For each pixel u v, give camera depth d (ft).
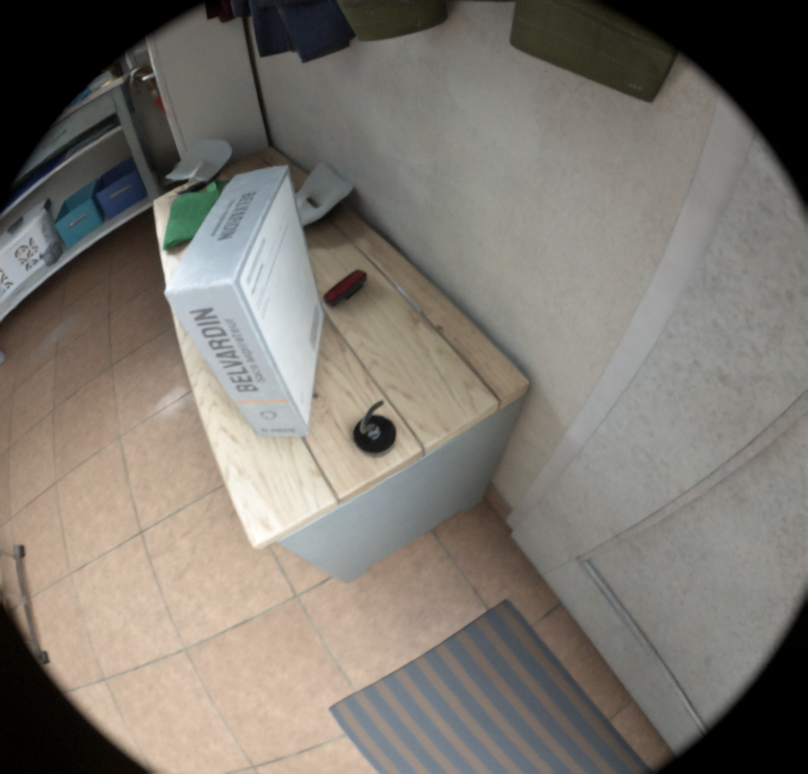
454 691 2.155
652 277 0.860
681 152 0.581
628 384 1.138
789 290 0.474
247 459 1.447
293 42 1.193
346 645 2.374
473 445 1.748
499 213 1.290
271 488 1.385
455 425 1.489
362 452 1.423
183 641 2.327
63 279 5.019
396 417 1.517
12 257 3.539
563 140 0.860
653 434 1.072
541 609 2.436
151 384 3.595
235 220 0.975
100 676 2.034
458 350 1.672
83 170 4.381
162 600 2.492
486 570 2.619
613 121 0.685
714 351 0.741
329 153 2.244
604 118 0.701
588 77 0.526
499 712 2.042
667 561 1.274
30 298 4.945
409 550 2.726
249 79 2.456
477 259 1.571
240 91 2.511
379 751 1.919
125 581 2.547
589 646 2.243
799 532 0.624
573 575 2.061
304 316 1.460
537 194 1.079
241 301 0.888
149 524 2.829
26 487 2.967
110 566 2.605
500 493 2.663
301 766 1.840
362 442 1.426
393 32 0.782
